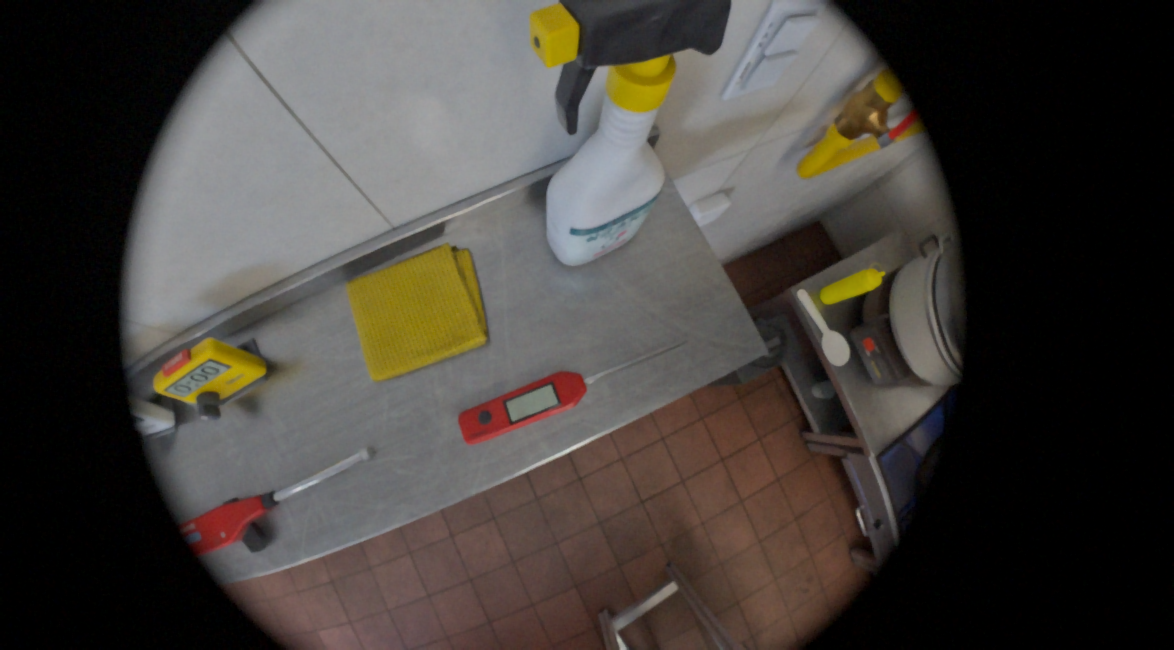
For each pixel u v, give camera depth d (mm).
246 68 151
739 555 1457
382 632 1400
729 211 822
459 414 318
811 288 1248
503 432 312
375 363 330
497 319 349
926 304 896
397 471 320
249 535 291
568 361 340
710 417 1589
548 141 318
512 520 1508
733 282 1722
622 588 1440
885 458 1291
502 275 359
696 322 346
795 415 1583
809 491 1507
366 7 155
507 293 355
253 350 342
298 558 302
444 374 338
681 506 1510
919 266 971
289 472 319
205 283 278
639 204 274
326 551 304
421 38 183
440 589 1445
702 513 1501
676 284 354
